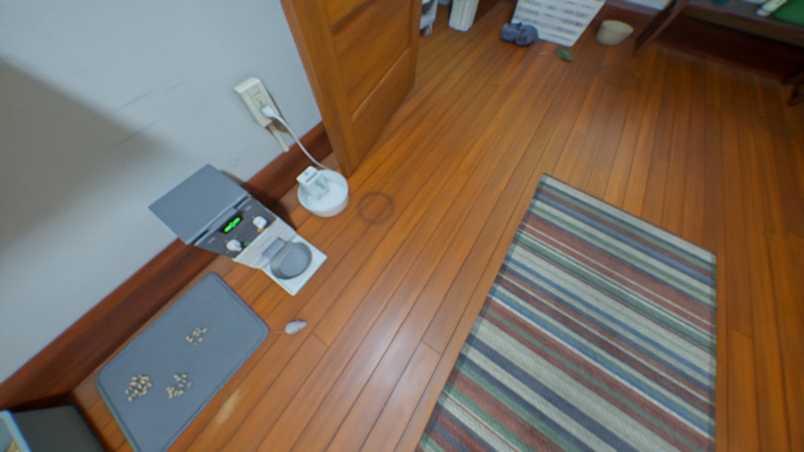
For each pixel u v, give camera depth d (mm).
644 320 724
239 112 621
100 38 368
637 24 1545
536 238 853
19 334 476
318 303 738
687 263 816
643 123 1175
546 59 1448
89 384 627
